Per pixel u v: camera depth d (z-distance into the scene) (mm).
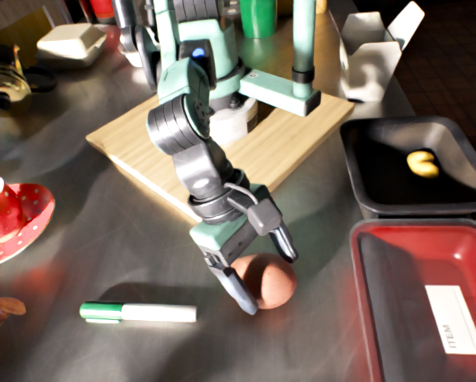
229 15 991
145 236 450
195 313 352
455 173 425
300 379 313
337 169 501
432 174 446
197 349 342
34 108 723
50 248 452
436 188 452
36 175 563
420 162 456
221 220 279
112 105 696
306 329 345
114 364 339
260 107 601
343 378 310
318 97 458
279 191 482
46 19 1611
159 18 299
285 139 531
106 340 357
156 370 332
